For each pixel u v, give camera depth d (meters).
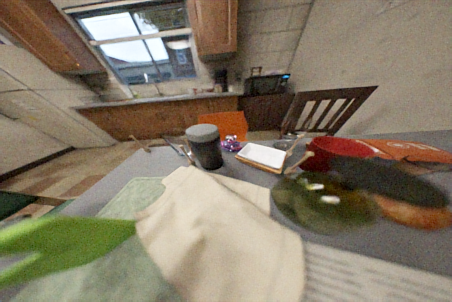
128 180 0.271
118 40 1.192
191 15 0.885
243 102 1.391
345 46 0.784
